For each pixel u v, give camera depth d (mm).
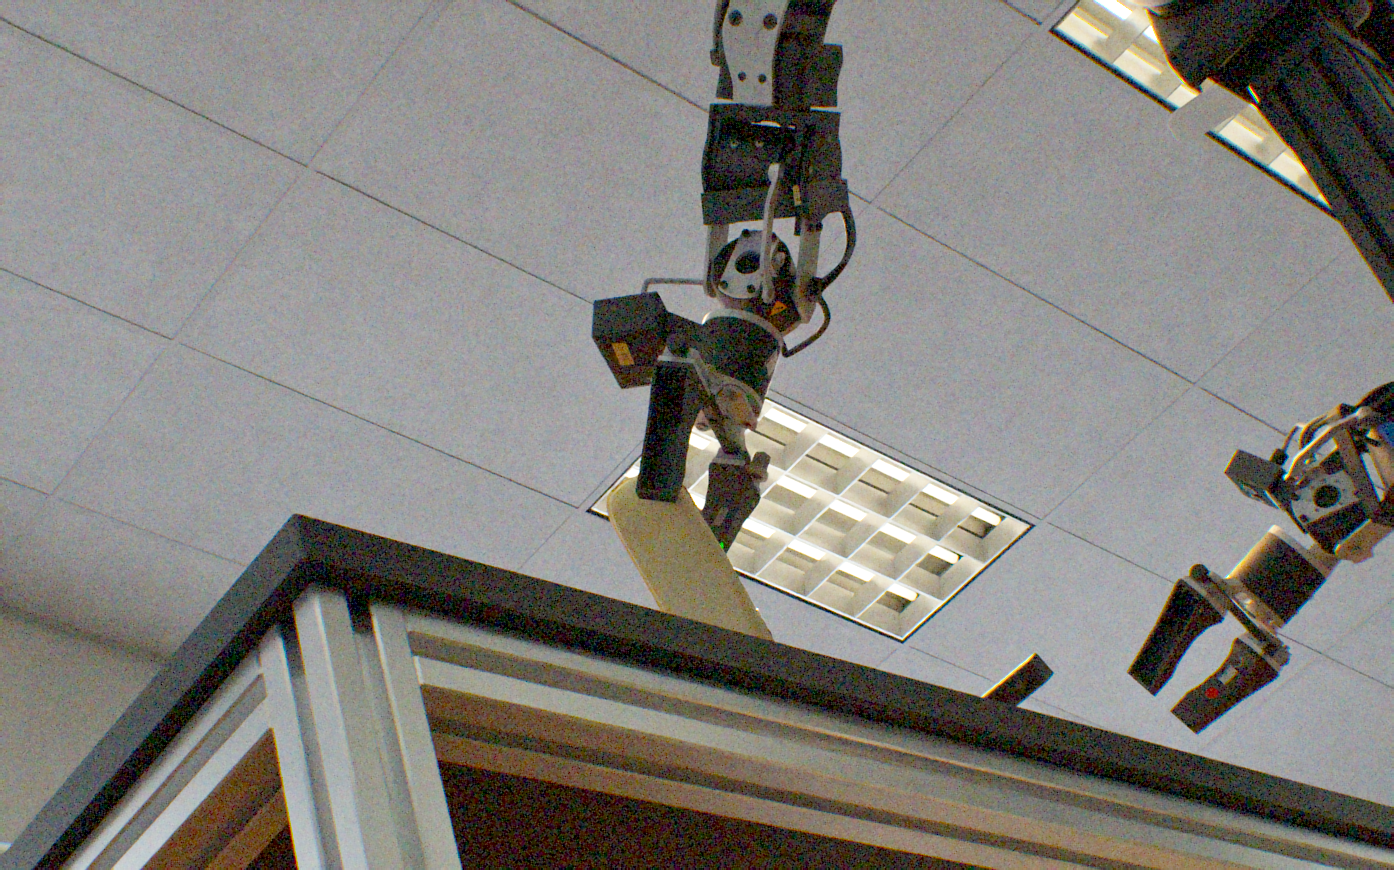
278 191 5117
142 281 5228
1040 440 6172
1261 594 1651
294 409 5596
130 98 4873
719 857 1245
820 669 1157
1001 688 2212
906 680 1206
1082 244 5684
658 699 1075
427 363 5567
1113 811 1298
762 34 1454
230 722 992
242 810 1012
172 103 4896
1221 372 6113
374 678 958
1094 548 6537
